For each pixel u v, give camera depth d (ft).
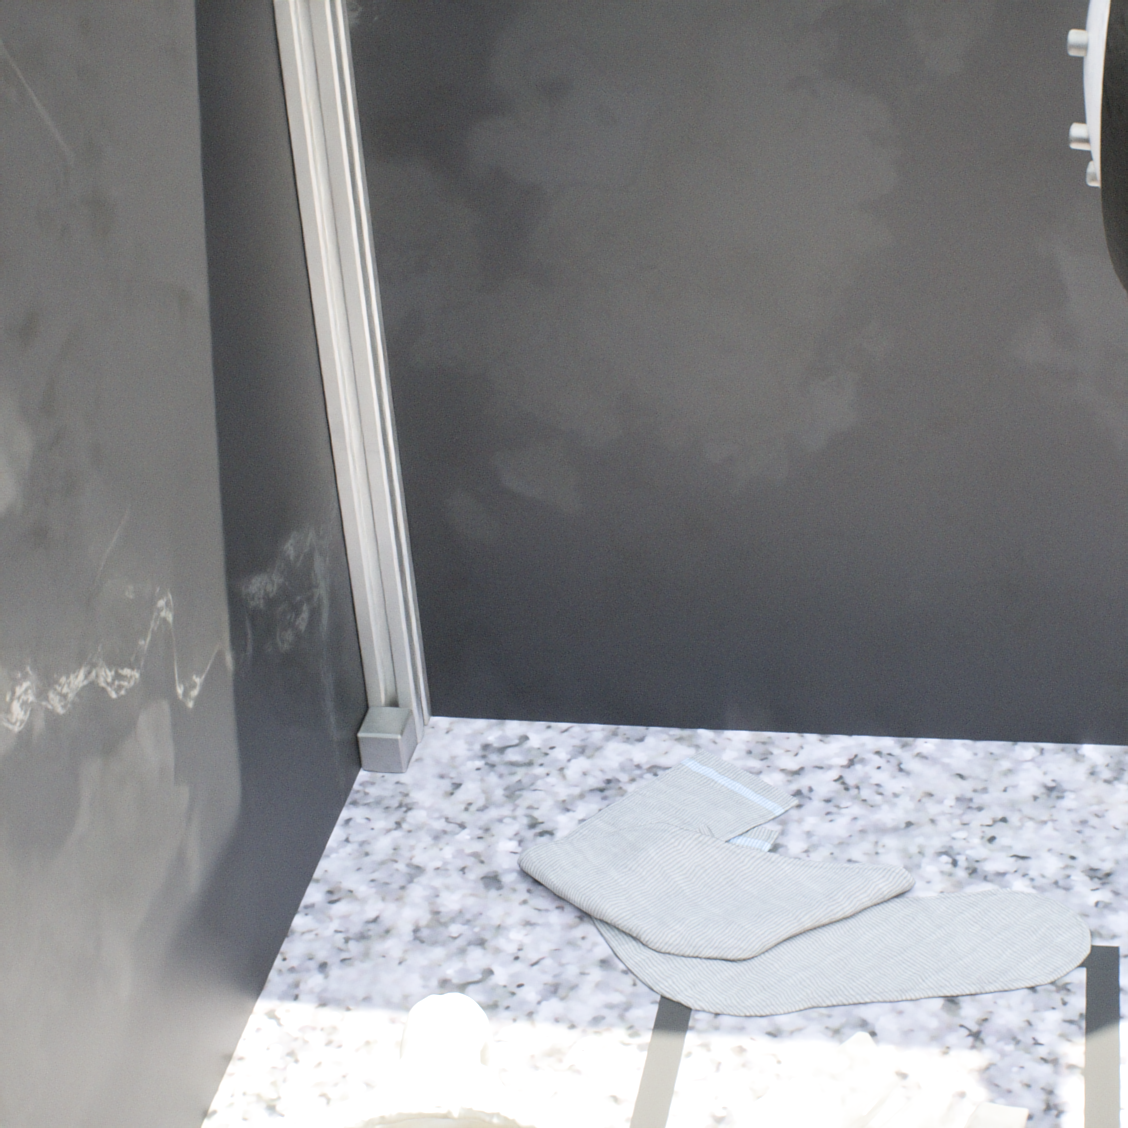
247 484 3.517
